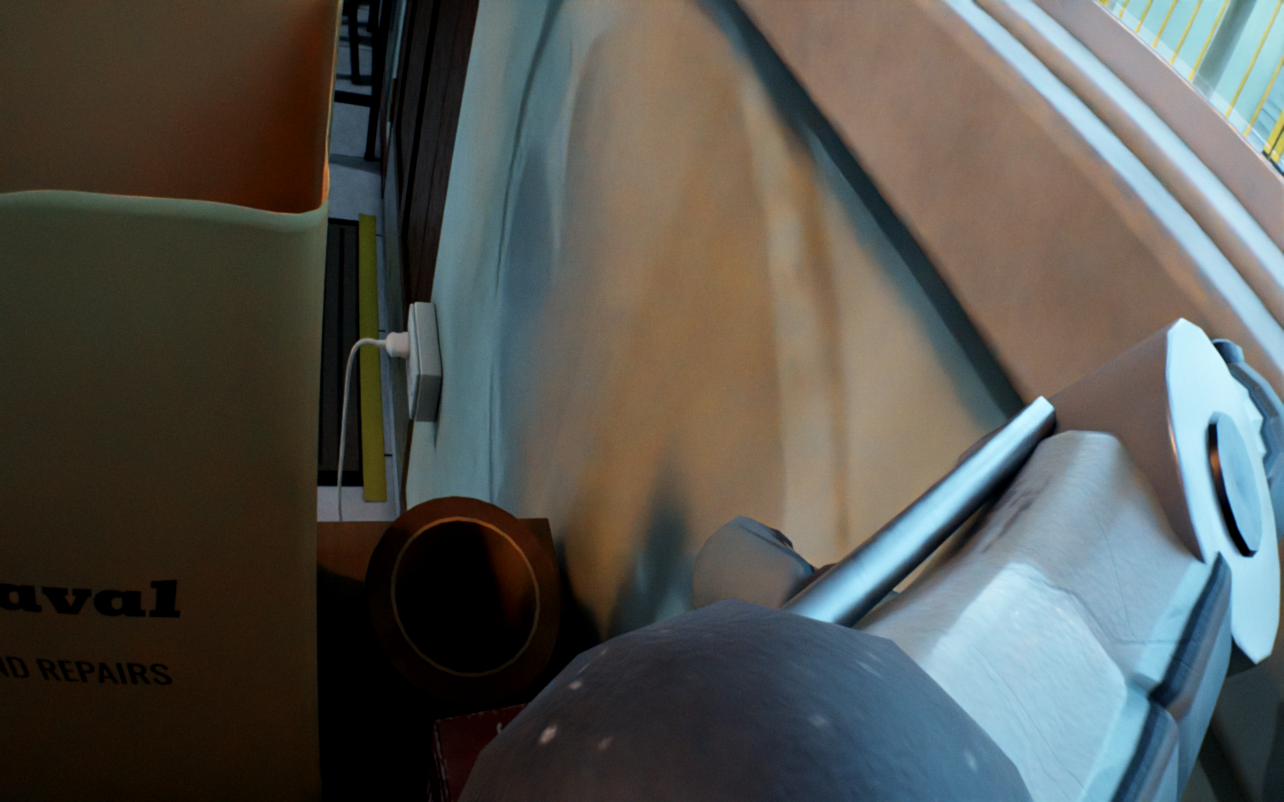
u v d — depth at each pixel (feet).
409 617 1.293
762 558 0.259
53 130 0.693
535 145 1.865
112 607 0.618
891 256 0.716
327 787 1.050
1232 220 0.342
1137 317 0.297
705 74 1.068
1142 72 0.559
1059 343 0.336
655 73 1.224
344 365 4.873
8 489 0.495
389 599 1.128
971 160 0.388
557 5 1.748
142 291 0.459
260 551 0.644
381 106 7.022
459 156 2.848
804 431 0.836
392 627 1.101
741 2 0.613
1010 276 0.364
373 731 1.137
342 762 1.084
